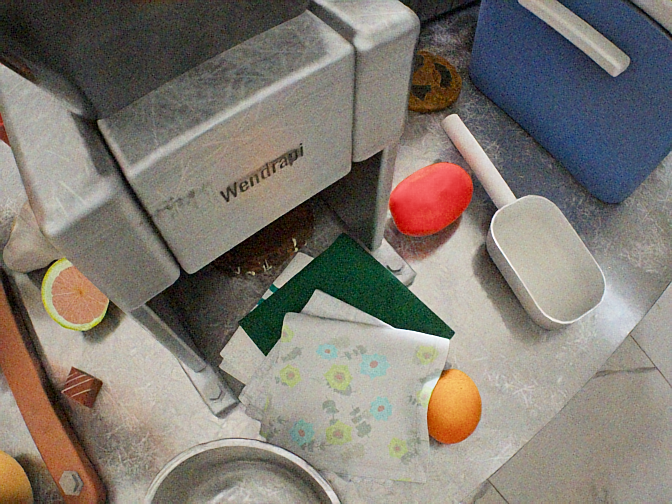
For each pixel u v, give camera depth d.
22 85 0.184
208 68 0.182
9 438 0.342
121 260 0.193
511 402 0.365
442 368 0.345
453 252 0.420
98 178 0.161
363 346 0.354
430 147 0.467
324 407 0.350
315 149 0.226
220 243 0.235
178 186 0.184
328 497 0.278
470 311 0.397
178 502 0.300
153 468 0.340
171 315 0.341
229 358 0.370
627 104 0.341
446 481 0.339
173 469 0.280
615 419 1.194
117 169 0.167
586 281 0.396
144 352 0.381
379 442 0.344
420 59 0.506
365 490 0.337
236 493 0.329
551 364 0.377
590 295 0.390
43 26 0.208
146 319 0.253
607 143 0.386
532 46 0.393
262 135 0.194
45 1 0.213
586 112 0.387
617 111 0.355
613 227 0.432
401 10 0.198
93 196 0.160
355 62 0.200
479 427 0.357
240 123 0.180
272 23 0.194
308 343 0.356
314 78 0.186
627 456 1.145
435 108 0.480
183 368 0.365
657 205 0.443
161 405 0.362
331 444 0.343
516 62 0.424
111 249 0.184
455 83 0.493
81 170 0.162
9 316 0.367
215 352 0.382
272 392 0.357
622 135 0.365
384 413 0.351
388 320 0.384
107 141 0.170
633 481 1.111
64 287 0.361
